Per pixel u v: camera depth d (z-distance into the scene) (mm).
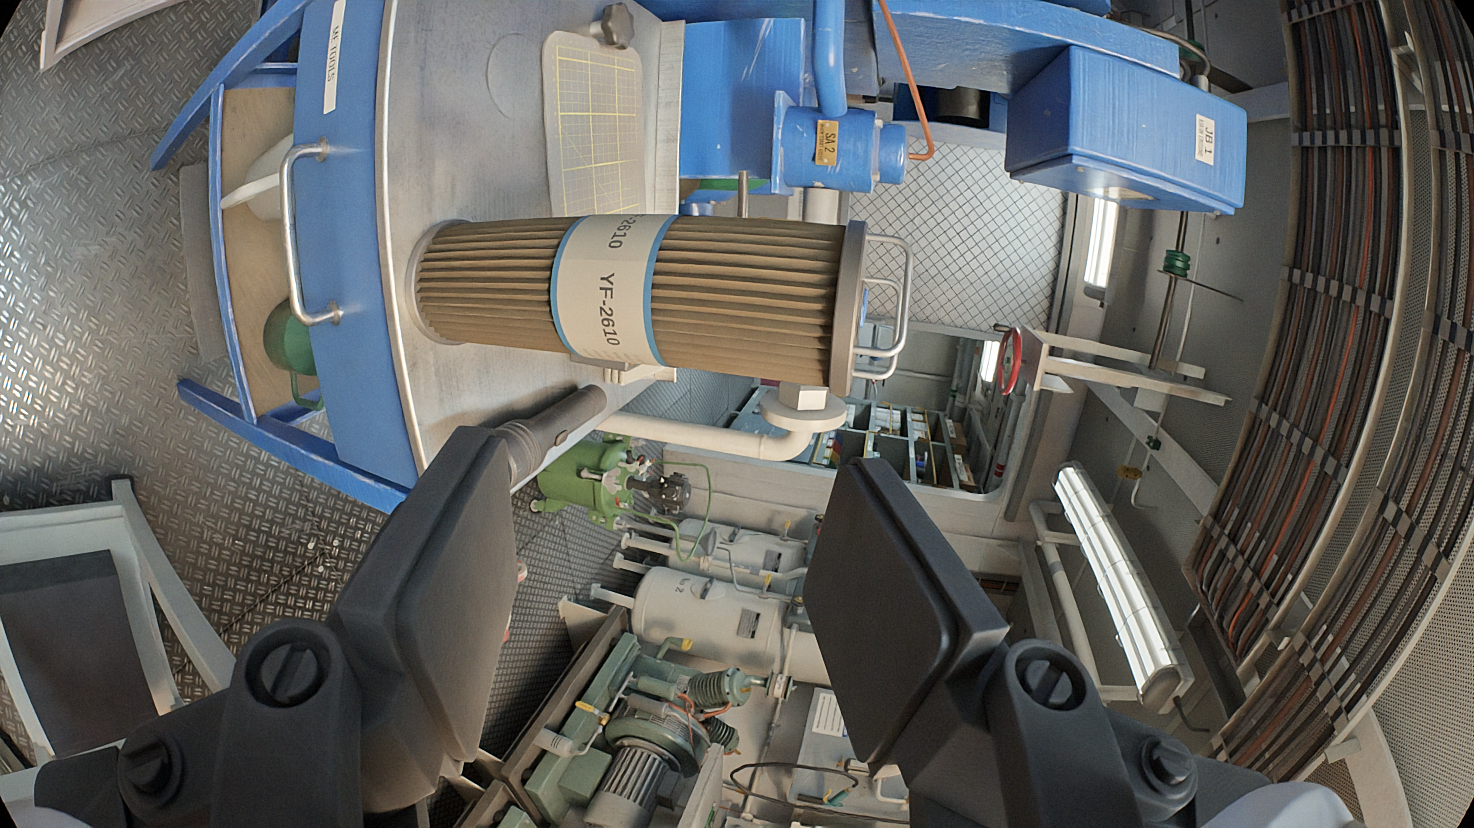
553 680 2043
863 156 481
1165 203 514
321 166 242
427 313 268
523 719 1806
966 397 4384
